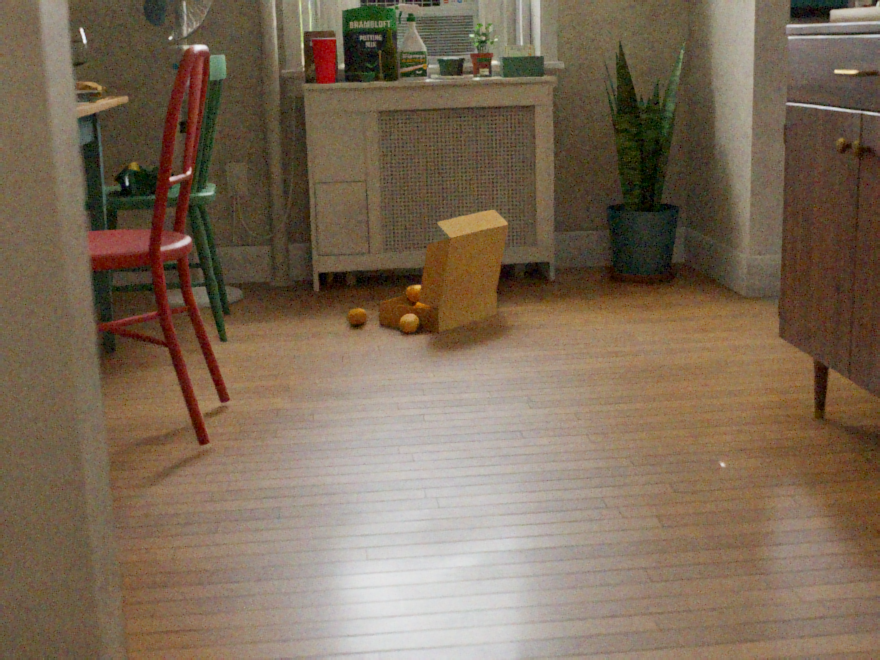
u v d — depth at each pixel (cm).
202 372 349.7
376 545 225.4
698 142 473.6
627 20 474.8
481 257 397.4
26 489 110.0
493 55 463.4
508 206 462.3
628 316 404.2
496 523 234.1
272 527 235.3
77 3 453.3
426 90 448.5
